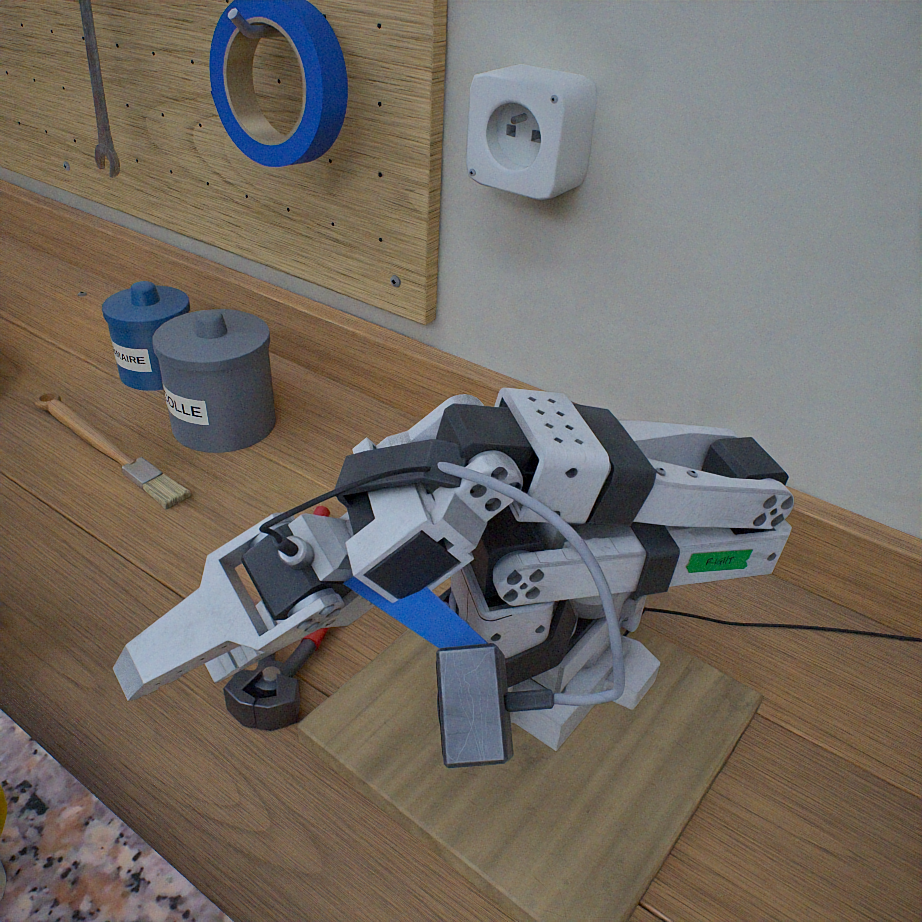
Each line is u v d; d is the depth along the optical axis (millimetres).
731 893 380
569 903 357
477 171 522
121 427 661
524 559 336
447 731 288
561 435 314
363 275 660
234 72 583
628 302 551
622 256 537
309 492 606
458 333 653
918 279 439
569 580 344
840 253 457
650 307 543
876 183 430
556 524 283
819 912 374
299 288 740
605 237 538
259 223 704
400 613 311
